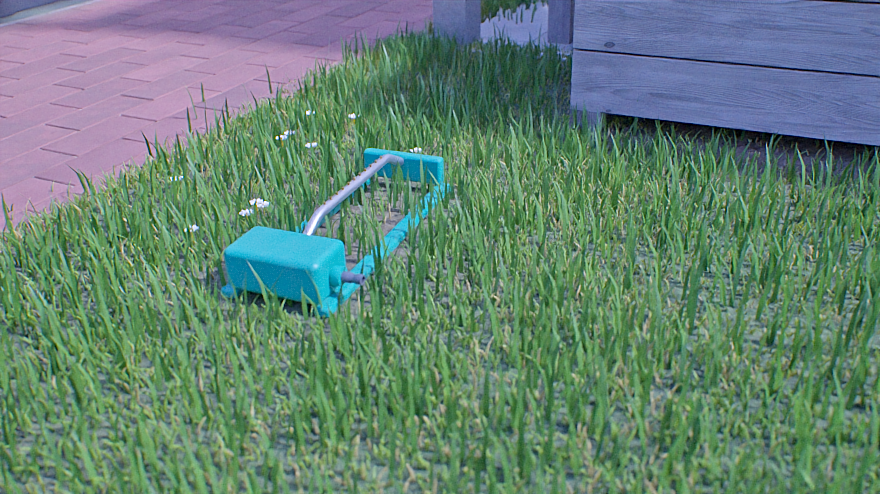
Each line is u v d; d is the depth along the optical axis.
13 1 2.691
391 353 0.974
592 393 0.911
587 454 0.827
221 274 1.128
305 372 0.984
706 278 1.134
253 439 0.883
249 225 1.267
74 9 2.761
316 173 1.475
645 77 1.559
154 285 1.086
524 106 1.796
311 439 0.871
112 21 2.597
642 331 1.039
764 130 1.506
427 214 1.338
